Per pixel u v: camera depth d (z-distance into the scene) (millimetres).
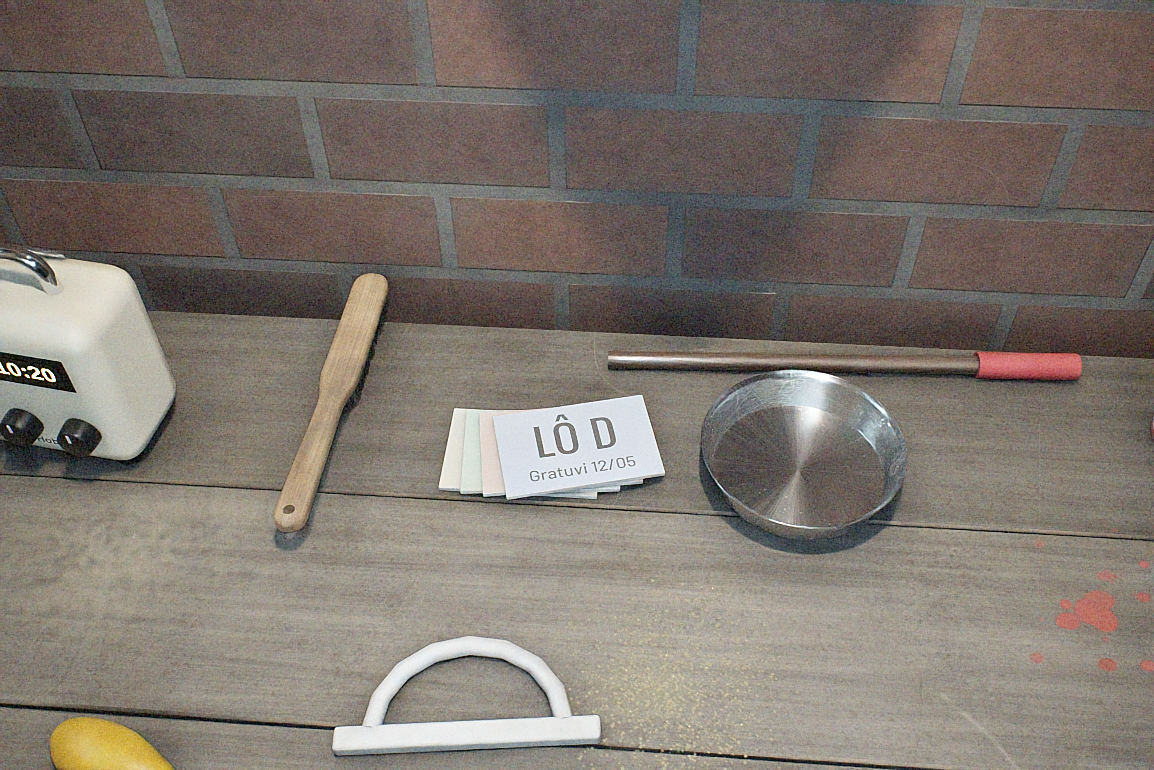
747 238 934
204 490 873
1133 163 852
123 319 813
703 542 836
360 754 728
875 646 777
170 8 819
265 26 824
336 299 1024
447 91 852
